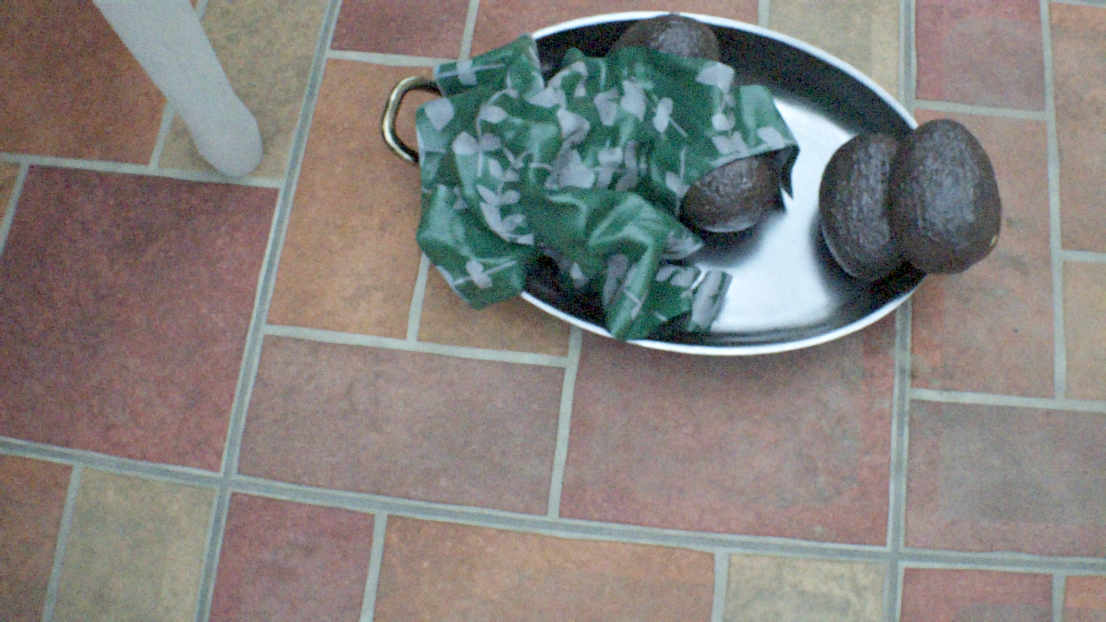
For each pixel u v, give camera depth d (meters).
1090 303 0.866
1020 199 0.901
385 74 0.947
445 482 0.816
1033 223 0.892
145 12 0.700
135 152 0.921
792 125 0.925
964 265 0.779
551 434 0.830
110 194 0.906
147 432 0.829
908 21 0.967
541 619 0.778
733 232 0.889
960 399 0.839
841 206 0.834
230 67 0.951
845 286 0.872
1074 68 0.947
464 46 0.958
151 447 0.824
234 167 0.891
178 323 0.863
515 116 0.803
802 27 0.962
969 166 0.773
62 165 0.918
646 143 0.845
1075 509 0.804
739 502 0.810
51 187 0.908
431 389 0.843
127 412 0.835
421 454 0.824
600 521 0.806
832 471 0.818
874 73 0.945
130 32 0.714
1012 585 0.783
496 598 0.784
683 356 0.853
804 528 0.802
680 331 0.825
